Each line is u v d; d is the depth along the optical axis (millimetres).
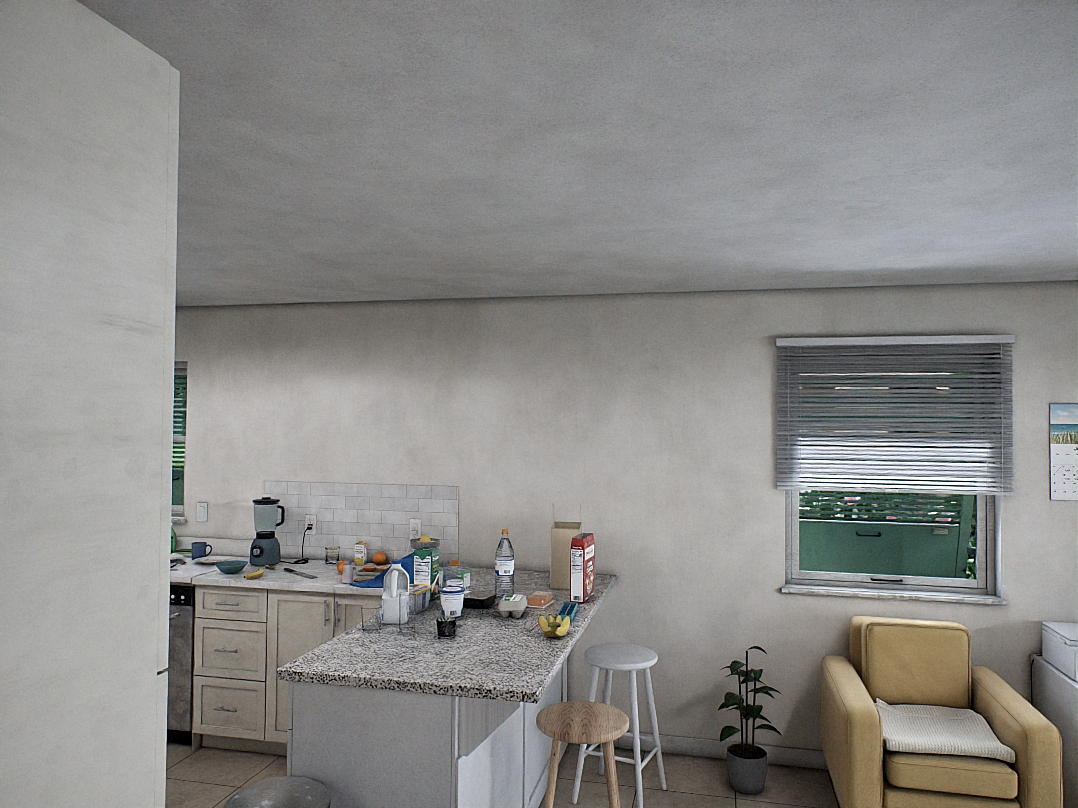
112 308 769
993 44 1419
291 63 1518
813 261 3309
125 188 786
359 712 2477
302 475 4583
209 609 4017
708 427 4061
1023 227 2717
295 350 4614
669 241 2968
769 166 2097
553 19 1343
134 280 798
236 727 3972
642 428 4139
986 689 3371
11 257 659
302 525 4570
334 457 4539
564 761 3948
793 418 3939
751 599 3991
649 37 1403
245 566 4320
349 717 2485
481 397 4346
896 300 3870
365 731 2471
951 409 3774
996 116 1747
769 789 3666
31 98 678
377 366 4492
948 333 3813
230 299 4492
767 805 3512
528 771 3296
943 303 3821
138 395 804
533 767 3429
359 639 2877
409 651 2732
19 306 667
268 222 2737
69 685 720
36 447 684
